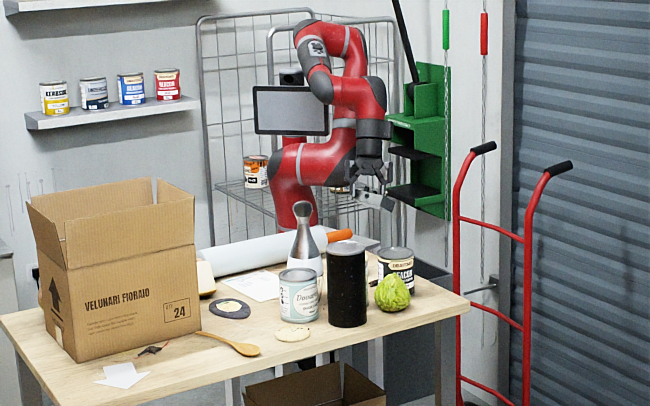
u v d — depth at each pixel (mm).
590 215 3154
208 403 3998
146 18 4277
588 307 3219
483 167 3684
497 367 3817
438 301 2628
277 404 2958
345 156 3036
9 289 3538
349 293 2452
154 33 4310
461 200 3839
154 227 2353
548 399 3469
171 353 2371
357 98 2763
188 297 2451
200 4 4387
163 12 4309
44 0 3789
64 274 2285
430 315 2559
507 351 3598
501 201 3483
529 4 3262
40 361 2354
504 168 3439
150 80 4348
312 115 3131
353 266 2436
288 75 3184
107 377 2252
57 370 2302
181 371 2272
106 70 4238
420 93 3793
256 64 4592
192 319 2471
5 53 4010
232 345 2374
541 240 3381
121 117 4084
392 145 4202
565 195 3239
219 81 4360
